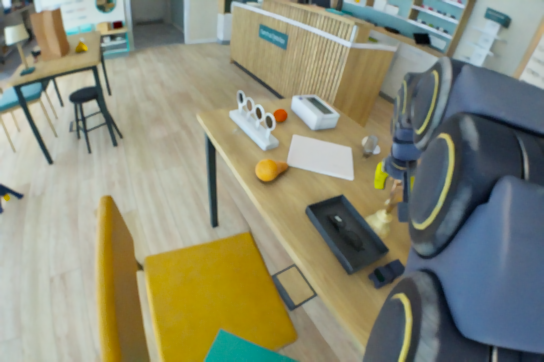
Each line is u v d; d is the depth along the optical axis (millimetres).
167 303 697
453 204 55
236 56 3342
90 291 1067
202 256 834
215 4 3973
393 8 2920
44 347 809
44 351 796
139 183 1647
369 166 867
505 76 79
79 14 2891
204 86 2889
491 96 66
